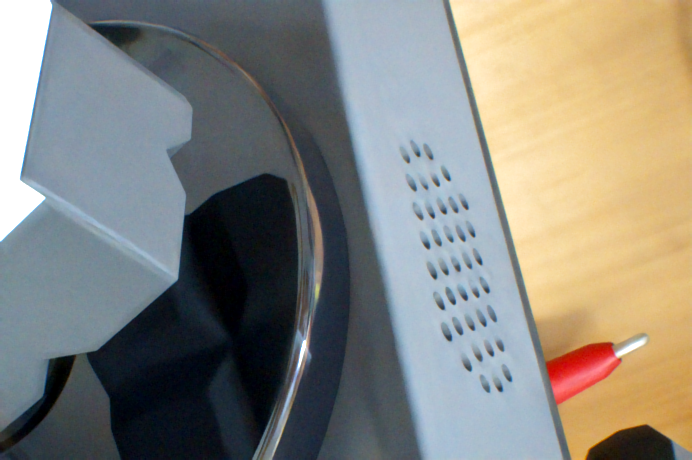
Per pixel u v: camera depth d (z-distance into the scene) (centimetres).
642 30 27.4
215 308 9.9
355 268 10.0
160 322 10.1
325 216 10.0
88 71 9.1
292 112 10.6
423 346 9.8
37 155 8.4
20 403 9.3
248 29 11.2
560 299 28.5
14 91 8.5
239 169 10.2
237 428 9.5
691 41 27.3
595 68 27.6
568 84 27.8
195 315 10.0
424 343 9.8
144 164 9.0
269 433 9.4
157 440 9.8
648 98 27.6
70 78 8.9
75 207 8.4
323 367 9.6
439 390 9.7
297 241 9.7
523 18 27.7
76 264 8.6
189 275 10.1
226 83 10.5
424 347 9.8
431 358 9.8
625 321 28.4
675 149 27.6
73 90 8.9
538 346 11.7
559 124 27.9
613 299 28.3
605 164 27.9
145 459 9.8
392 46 11.5
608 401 28.7
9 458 10.5
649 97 27.6
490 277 11.2
